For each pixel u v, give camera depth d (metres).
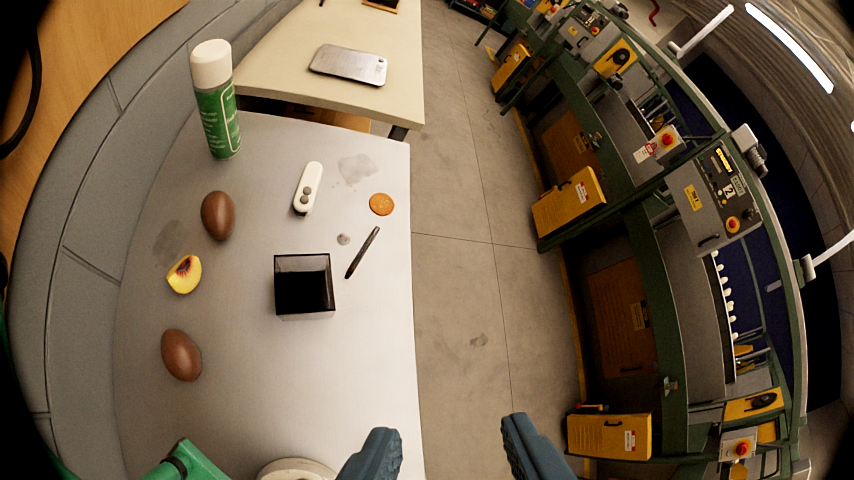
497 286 1.623
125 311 0.175
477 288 1.546
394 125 0.699
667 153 1.003
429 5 3.638
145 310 0.200
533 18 2.942
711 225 0.738
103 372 0.101
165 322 0.216
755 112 2.006
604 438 1.033
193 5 0.194
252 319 0.295
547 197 1.867
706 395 1.025
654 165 1.826
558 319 1.757
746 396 0.681
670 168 1.055
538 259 1.917
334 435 0.276
